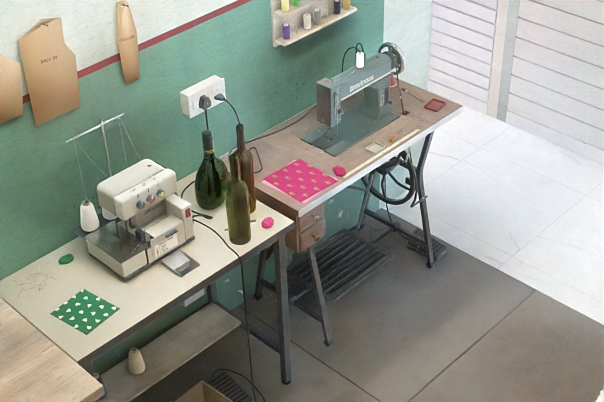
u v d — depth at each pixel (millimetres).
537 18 4684
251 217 3282
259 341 3884
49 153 3013
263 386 3690
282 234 3235
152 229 3075
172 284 3020
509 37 4856
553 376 3679
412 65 4269
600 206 4518
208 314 3759
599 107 4658
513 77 4951
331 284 3936
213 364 3790
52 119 2968
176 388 3695
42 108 2903
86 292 3002
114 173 3246
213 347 3865
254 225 3246
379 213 4532
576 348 3792
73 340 2835
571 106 4773
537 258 4235
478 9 4916
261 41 3503
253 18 3425
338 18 3667
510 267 4193
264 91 3627
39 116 2906
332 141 3634
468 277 4151
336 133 3677
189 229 3148
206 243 3178
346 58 3906
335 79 3532
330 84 3488
